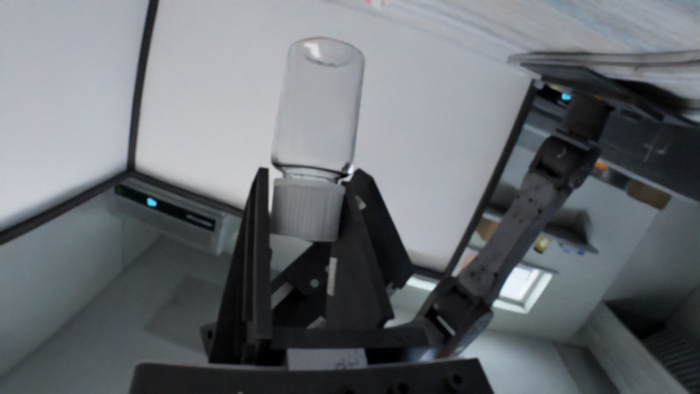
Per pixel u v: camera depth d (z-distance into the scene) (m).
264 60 0.819
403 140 0.861
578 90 0.408
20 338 1.292
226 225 1.697
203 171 0.932
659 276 2.509
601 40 0.273
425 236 0.946
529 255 2.508
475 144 0.849
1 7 0.446
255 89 0.845
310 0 0.763
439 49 0.780
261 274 0.098
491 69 0.784
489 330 2.749
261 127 0.877
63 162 0.662
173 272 2.259
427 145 0.860
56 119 0.607
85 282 1.666
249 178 0.928
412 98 0.824
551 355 2.604
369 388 0.080
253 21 0.788
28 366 1.320
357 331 0.098
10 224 0.565
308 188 0.133
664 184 1.499
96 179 0.799
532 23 0.327
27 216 0.599
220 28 0.798
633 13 0.193
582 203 2.332
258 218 0.118
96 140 0.756
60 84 0.589
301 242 2.593
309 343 0.090
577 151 0.407
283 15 0.779
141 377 0.063
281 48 0.807
